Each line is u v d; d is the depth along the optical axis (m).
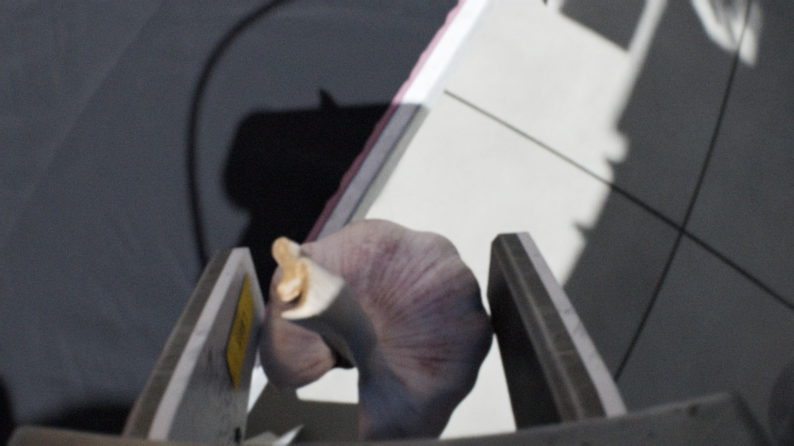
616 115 1.013
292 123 0.264
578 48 1.047
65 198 0.259
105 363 0.240
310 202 0.255
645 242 0.957
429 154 1.003
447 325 0.100
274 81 0.269
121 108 0.269
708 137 1.001
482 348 0.105
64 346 0.242
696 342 0.912
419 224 0.975
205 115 0.267
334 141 0.261
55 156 0.264
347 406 0.908
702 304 0.927
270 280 0.248
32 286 0.249
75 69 0.277
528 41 1.052
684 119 1.010
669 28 1.059
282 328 0.103
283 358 0.101
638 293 0.937
